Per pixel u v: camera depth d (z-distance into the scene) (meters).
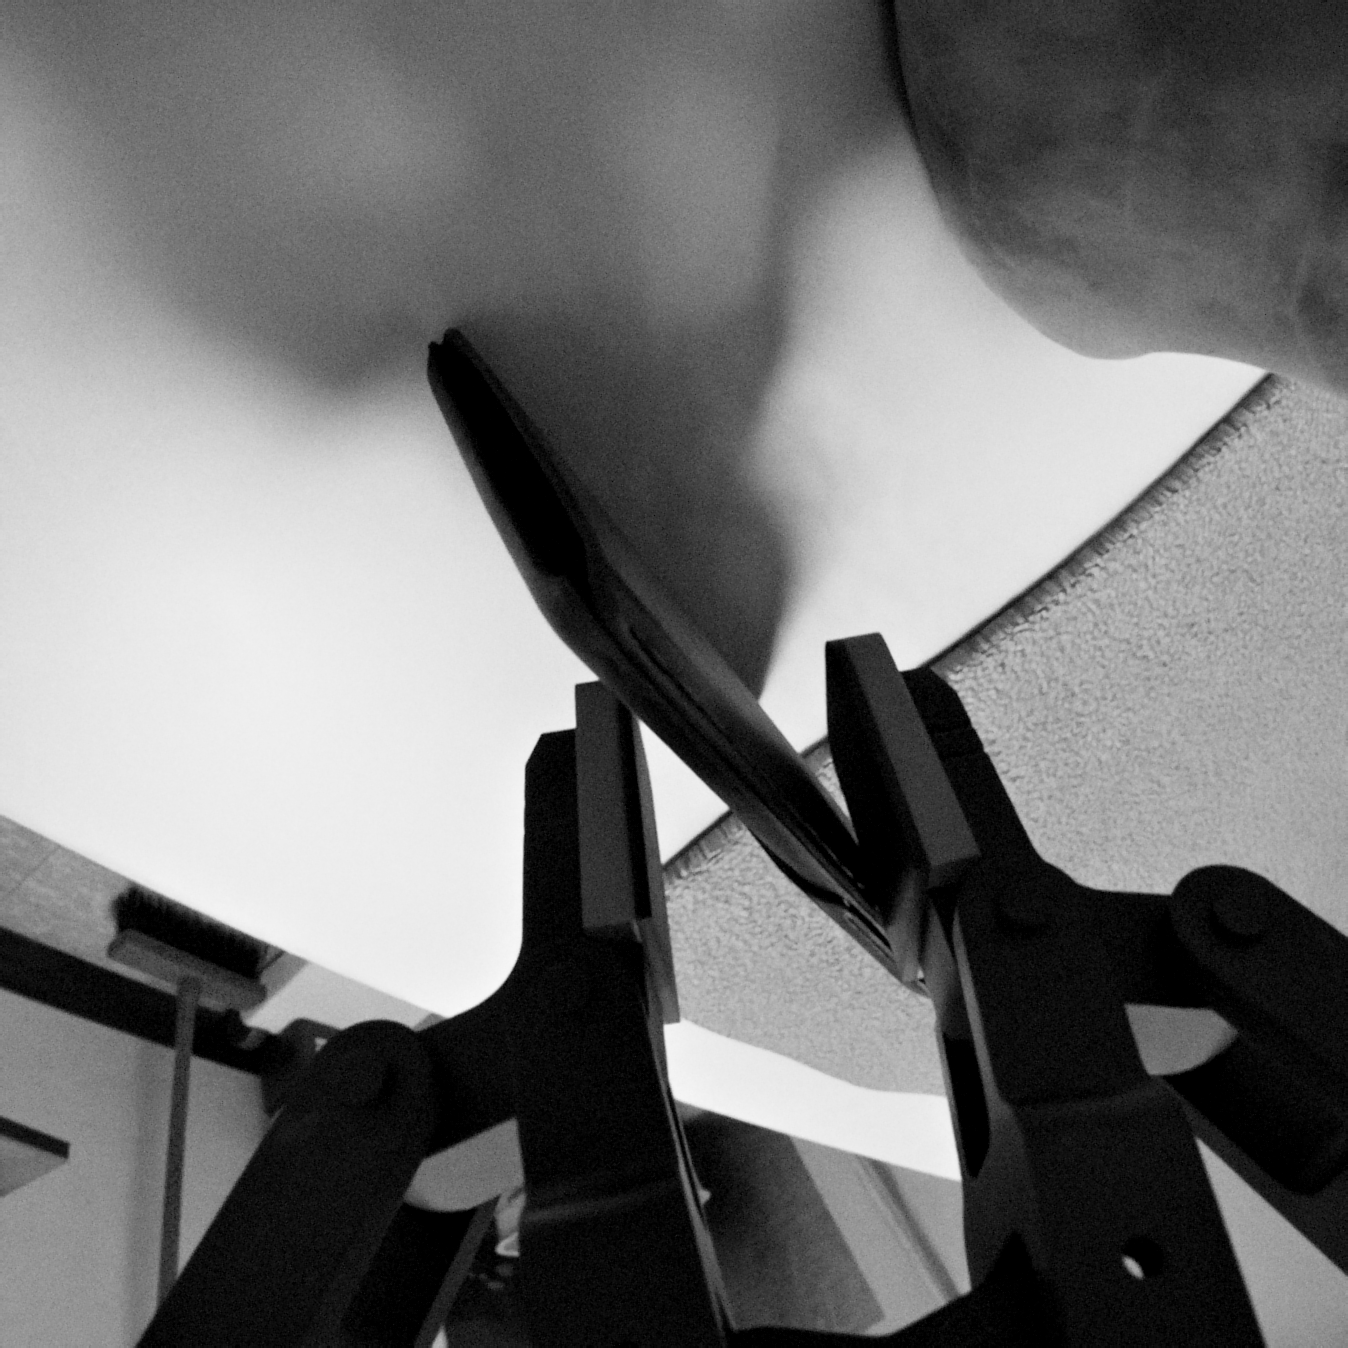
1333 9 0.071
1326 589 0.256
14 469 0.100
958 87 0.103
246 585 0.122
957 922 0.075
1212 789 0.300
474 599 0.139
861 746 0.098
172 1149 1.030
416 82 0.096
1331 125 0.073
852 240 0.131
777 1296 1.536
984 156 0.107
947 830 0.084
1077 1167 0.052
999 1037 0.065
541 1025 0.072
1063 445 0.174
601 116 0.107
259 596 0.123
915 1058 0.318
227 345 0.104
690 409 0.136
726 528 0.151
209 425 0.108
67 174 0.086
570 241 0.115
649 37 0.104
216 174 0.093
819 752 0.191
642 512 0.142
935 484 0.165
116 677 0.120
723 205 0.120
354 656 0.135
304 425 0.113
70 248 0.090
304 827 0.149
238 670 0.128
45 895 1.177
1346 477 0.224
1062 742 0.229
